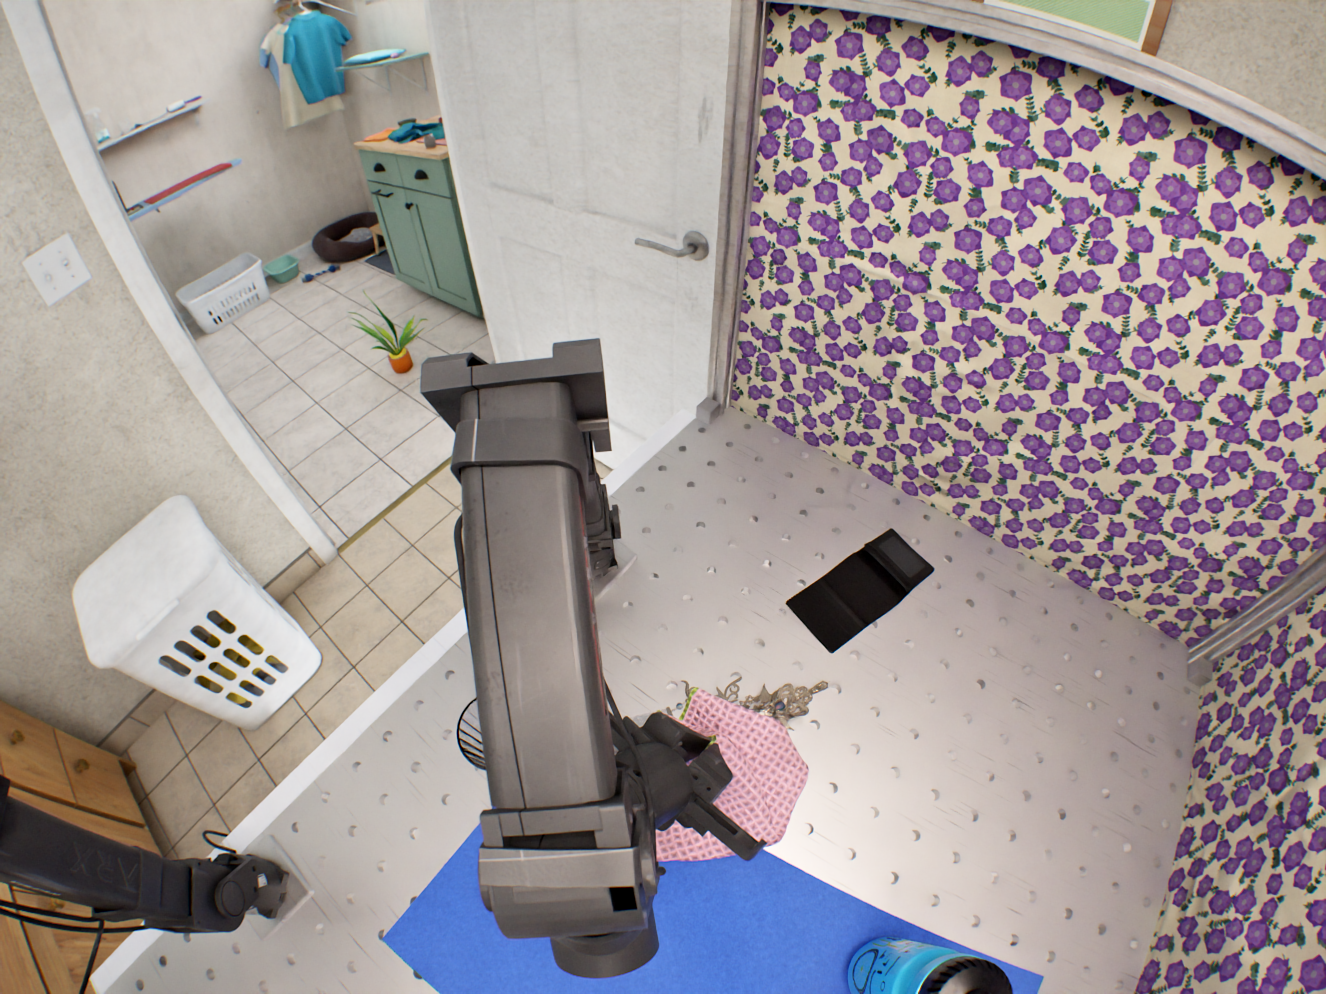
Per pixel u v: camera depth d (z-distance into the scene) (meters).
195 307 2.393
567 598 0.213
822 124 0.500
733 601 0.640
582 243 1.271
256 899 0.312
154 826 0.944
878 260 0.567
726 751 0.431
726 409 0.868
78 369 0.743
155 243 2.286
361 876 0.402
